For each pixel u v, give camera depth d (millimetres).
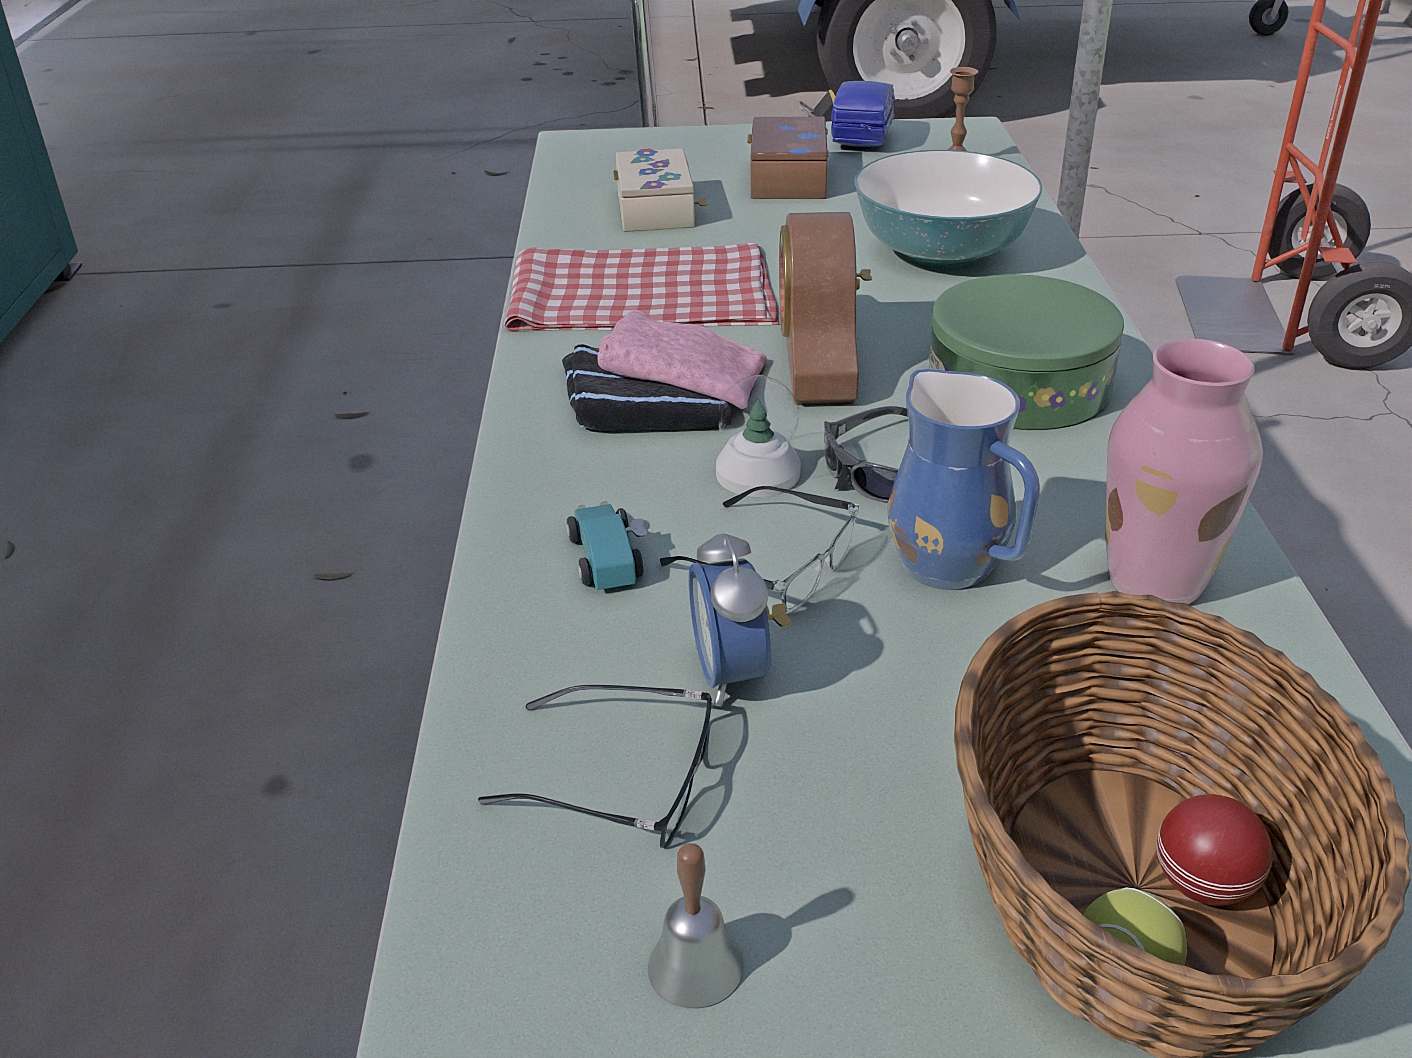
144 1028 1667
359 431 2848
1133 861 913
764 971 855
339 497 2642
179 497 2654
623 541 1175
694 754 1015
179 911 1816
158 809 1971
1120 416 1100
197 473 2725
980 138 2116
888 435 1387
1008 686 940
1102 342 1363
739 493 1302
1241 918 872
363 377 3044
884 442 1376
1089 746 991
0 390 3031
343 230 3749
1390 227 3635
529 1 5796
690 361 1412
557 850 940
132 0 5988
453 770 1006
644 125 2669
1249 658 919
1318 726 865
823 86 4731
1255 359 3033
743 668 1021
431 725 1046
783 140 1924
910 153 1798
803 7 4181
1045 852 921
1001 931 876
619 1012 832
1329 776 856
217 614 2347
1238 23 5316
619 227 1849
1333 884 822
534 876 922
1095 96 2317
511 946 874
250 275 3514
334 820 1948
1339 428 2782
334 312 3322
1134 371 1488
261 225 3792
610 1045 813
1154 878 900
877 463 1343
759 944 872
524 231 1844
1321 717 864
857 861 927
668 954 830
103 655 2261
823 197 1918
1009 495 1134
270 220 3821
